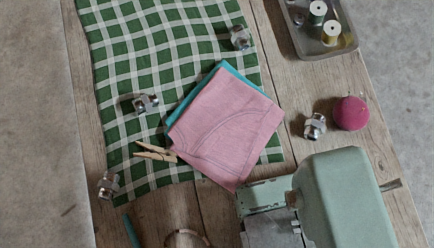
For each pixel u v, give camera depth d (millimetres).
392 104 1790
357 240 604
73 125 1733
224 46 992
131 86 959
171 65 976
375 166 921
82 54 980
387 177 915
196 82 966
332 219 612
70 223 1624
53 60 1811
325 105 958
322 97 963
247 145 915
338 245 603
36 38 1838
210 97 934
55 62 1809
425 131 1759
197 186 900
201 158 900
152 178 901
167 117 941
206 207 888
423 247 875
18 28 1850
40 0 1891
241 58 984
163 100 952
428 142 1746
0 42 1829
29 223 1620
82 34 994
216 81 939
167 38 995
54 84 1781
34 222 1622
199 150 905
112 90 955
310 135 930
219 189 899
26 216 1627
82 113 940
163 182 899
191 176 904
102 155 914
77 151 1703
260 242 808
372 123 948
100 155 914
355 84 974
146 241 866
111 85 958
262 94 935
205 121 922
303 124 944
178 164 911
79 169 1683
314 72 980
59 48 1827
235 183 897
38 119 1737
